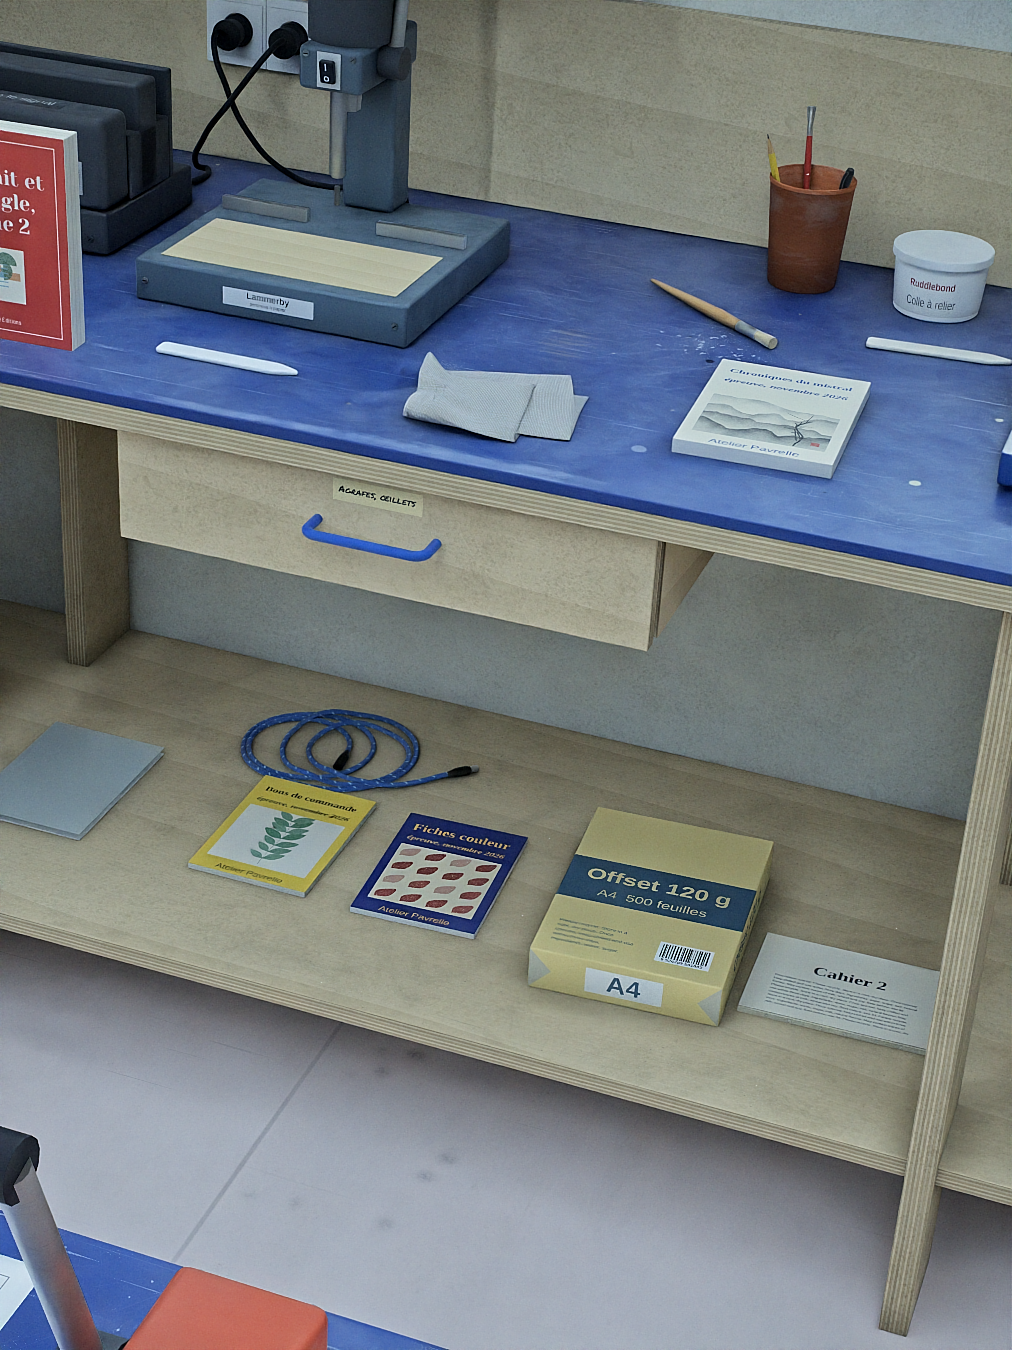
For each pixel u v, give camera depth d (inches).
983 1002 101.46
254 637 125.22
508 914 105.32
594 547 83.46
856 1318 96.66
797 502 81.50
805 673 114.62
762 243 104.61
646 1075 95.97
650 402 88.61
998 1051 98.56
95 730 117.25
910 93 99.37
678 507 80.68
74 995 112.60
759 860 106.47
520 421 85.71
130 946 101.79
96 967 114.60
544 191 107.10
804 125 101.56
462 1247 99.06
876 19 99.35
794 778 117.52
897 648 112.28
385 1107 106.63
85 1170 101.99
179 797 112.31
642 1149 105.05
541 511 82.59
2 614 127.23
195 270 93.66
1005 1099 95.84
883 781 115.83
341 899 105.66
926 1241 95.03
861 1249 100.21
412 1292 96.63
